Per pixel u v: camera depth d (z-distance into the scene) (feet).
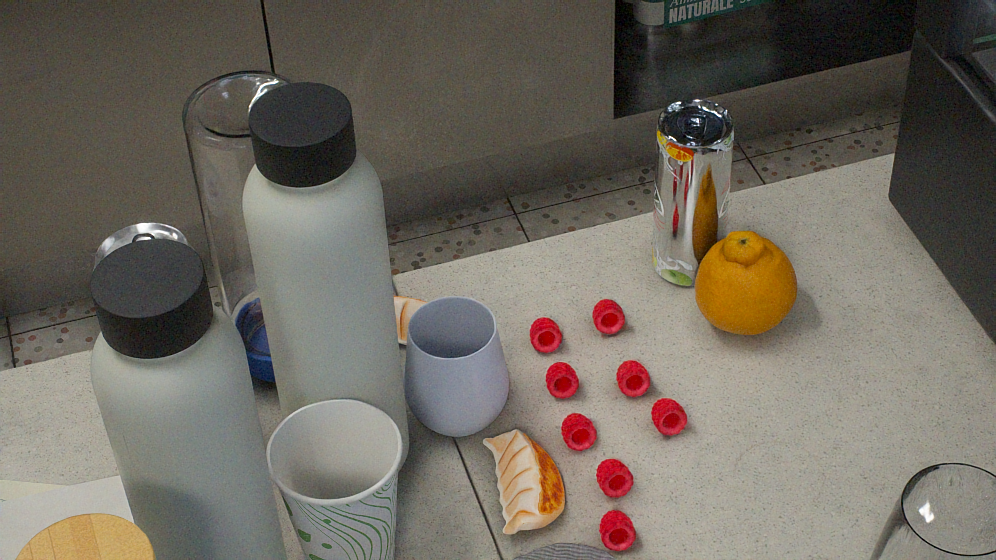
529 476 3.570
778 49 9.037
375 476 3.471
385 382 3.439
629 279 4.105
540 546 3.546
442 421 3.683
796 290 3.887
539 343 3.920
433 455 3.733
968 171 3.764
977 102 3.664
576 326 3.998
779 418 3.773
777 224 4.225
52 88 7.439
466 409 3.660
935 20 3.744
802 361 3.893
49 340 8.415
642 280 4.101
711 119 3.848
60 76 7.411
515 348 3.955
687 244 3.970
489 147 8.438
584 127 8.543
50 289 8.509
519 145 8.490
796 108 9.268
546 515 3.543
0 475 3.737
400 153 8.288
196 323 2.770
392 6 7.703
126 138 7.734
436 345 3.816
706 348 3.933
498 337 3.652
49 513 3.651
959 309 3.993
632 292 4.073
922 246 4.150
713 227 3.949
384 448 3.395
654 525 3.574
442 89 8.106
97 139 7.689
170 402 2.798
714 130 3.818
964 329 3.946
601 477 3.602
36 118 7.516
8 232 7.880
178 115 7.739
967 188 3.787
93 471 3.735
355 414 3.387
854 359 3.891
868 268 4.102
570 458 3.713
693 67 8.952
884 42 9.048
